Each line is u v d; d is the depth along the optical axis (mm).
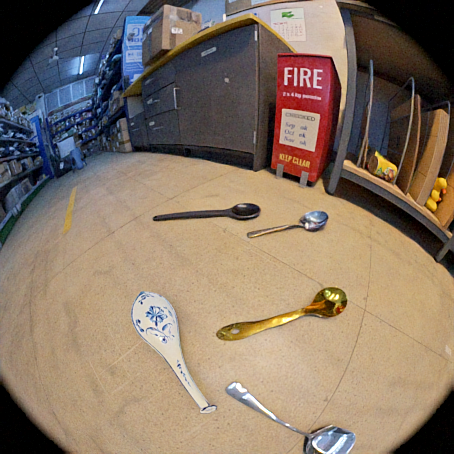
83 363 121
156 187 567
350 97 252
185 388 124
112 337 173
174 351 168
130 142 1426
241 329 197
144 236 353
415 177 264
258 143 564
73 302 202
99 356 142
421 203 240
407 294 188
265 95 439
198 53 372
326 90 283
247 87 408
